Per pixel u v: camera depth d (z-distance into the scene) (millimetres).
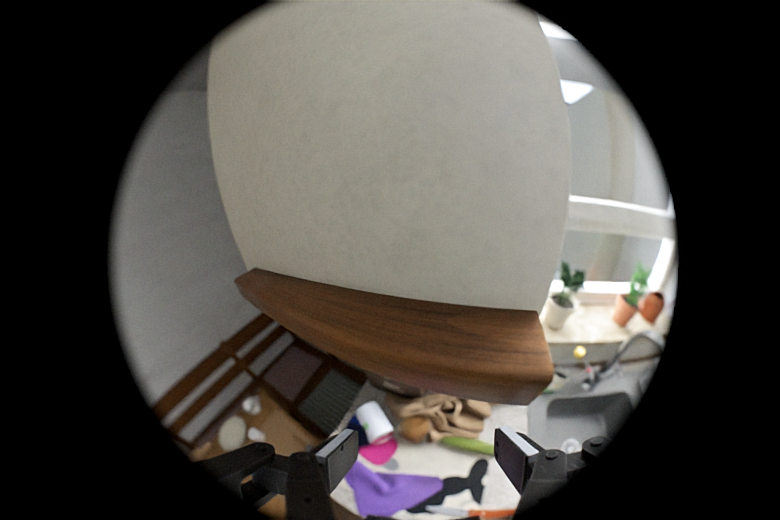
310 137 68
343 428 367
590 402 229
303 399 787
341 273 101
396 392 441
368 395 474
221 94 80
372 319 76
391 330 68
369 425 329
